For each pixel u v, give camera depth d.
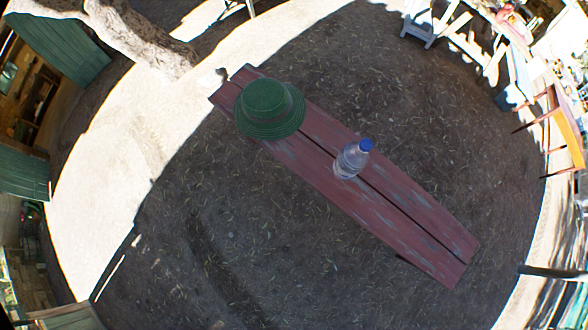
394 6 1.688
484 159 1.209
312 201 1.131
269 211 1.115
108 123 1.282
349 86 1.338
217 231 1.077
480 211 1.100
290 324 0.927
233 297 0.967
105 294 0.834
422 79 1.384
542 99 1.516
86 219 1.018
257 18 1.564
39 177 0.837
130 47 0.870
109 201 1.088
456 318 0.873
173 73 1.291
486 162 1.203
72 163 1.164
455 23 1.106
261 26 1.525
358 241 1.073
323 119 0.773
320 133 0.758
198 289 0.967
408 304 0.949
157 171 1.166
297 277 1.016
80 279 0.810
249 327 0.911
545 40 1.671
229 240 1.066
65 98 1.472
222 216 1.102
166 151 1.206
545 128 1.353
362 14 1.600
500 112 1.348
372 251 1.056
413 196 0.696
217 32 1.524
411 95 1.337
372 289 0.991
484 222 1.076
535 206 1.079
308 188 1.152
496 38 1.569
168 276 0.973
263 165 1.187
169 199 1.117
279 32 1.495
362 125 1.260
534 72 1.426
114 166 1.169
